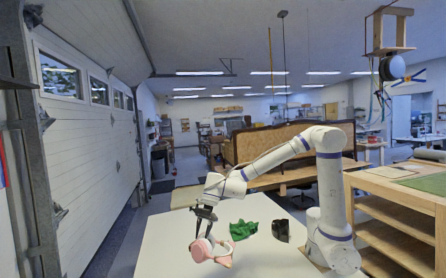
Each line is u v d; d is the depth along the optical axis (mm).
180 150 9630
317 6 2170
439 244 970
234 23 2424
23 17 981
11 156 906
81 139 1454
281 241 1289
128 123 2926
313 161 3220
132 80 2973
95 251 1516
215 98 10873
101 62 1895
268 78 6389
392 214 1305
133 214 3176
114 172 2104
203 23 2366
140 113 4633
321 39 3187
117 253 2248
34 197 1002
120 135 2456
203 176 4997
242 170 1091
